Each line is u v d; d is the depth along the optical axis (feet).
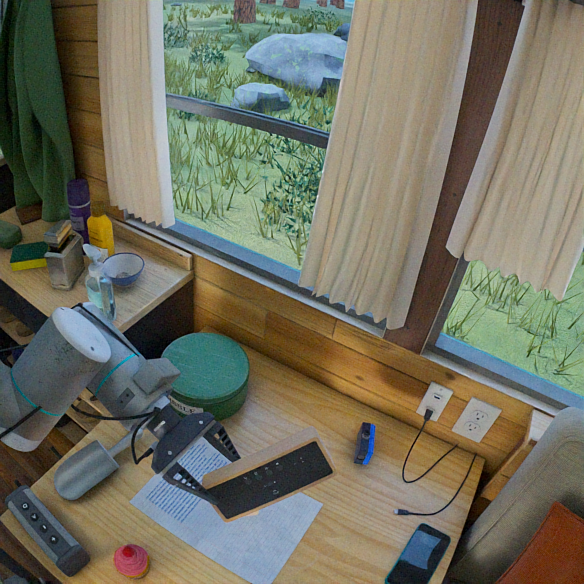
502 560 2.247
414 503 2.646
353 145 2.210
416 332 2.730
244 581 2.140
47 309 2.902
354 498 2.652
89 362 1.751
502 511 2.200
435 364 2.783
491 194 1.956
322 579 2.197
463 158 2.057
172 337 3.587
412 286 2.485
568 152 1.655
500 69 1.731
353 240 2.487
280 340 3.391
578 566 1.682
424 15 1.656
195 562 2.190
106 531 2.233
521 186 1.894
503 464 2.807
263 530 2.414
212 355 3.110
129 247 3.595
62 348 1.684
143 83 2.584
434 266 2.445
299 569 2.237
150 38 2.351
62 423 4.675
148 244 3.529
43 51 2.696
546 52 1.484
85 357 1.728
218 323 3.664
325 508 2.579
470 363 2.719
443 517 2.567
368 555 2.339
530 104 1.636
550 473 1.938
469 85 1.850
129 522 2.313
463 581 2.506
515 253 2.088
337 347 3.136
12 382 1.689
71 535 2.155
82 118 3.279
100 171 3.484
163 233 3.531
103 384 1.973
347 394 3.329
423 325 2.678
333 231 2.584
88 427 3.998
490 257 2.137
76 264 3.137
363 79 1.956
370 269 2.577
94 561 2.063
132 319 2.987
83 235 3.308
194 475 2.648
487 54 1.724
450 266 2.393
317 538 2.409
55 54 2.810
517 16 1.549
